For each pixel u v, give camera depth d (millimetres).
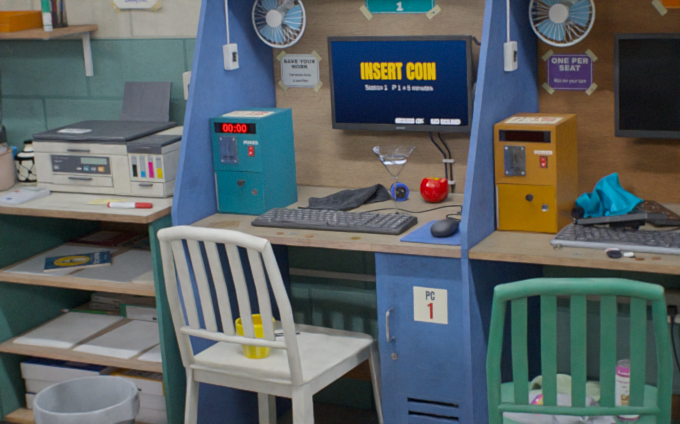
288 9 3638
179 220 3372
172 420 3559
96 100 4155
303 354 3240
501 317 2464
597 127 3382
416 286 3120
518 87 3277
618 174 3386
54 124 4258
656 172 3338
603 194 3183
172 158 3584
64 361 3858
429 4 3513
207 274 3514
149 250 3919
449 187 3621
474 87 3218
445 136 3589
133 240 4025
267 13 3548
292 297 3988
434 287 3098
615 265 2843
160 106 3931
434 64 3456
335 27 3664
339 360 3186
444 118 3480
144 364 3563
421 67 3475
